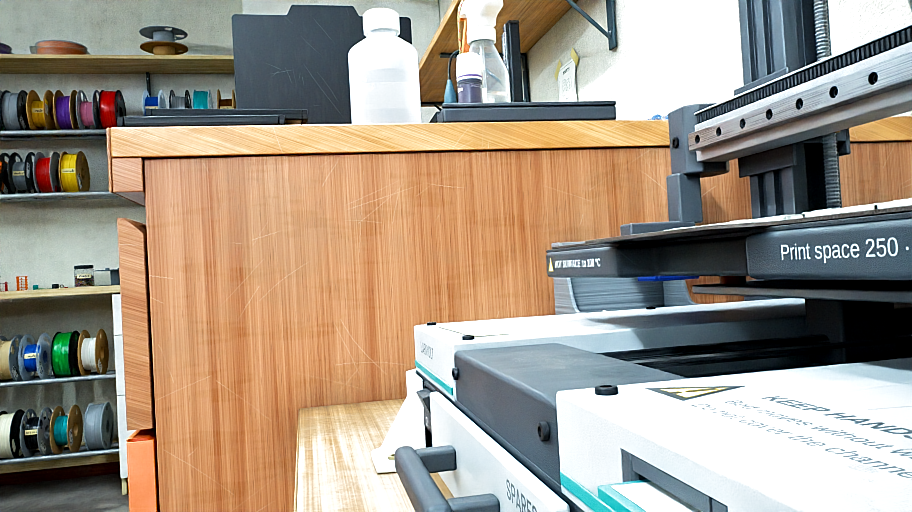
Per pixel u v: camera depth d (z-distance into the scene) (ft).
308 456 1.276
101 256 10.610
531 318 1.271
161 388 1.703
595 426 0.471
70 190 10.018
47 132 9.910
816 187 1.481
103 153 10.661
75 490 9.766
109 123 10.070
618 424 0.436
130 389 1.694
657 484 0.390
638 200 1.969
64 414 9.911
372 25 1.979
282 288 1.768
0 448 9.270
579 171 1.936
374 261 1.816
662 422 0.423
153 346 1.703
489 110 1.883
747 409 0.445
